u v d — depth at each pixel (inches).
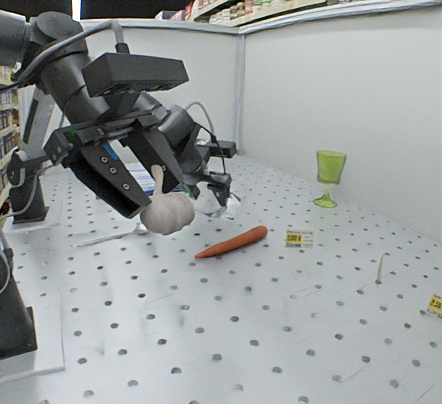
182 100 47.39
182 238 24.00
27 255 19.98
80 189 34.60
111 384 10.94
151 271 19.47
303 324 15.06
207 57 46.60
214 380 11.67
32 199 24.51
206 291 17.75
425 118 22.94
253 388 11.27
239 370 12.24
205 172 22.70
